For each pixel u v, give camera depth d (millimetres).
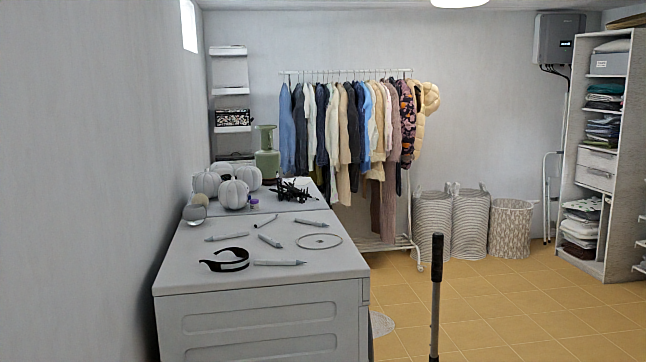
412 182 4557
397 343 3094
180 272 1322
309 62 4152
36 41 734
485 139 4586
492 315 3418
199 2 3469
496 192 4730
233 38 4004
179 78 2334
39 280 698
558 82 4584
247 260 1346
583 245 4106
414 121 3813
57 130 796
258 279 1276
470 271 4163
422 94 3915
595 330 3199
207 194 2044
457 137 4534
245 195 1883
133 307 1221
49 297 729
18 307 632
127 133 1260
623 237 3795
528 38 4437
